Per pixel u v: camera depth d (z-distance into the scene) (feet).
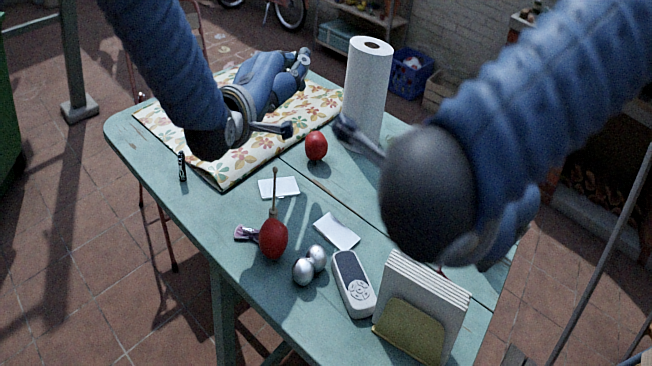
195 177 3.012
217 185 2.974
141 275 5.349
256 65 2.461
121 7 1.187
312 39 13.753
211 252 2.486
